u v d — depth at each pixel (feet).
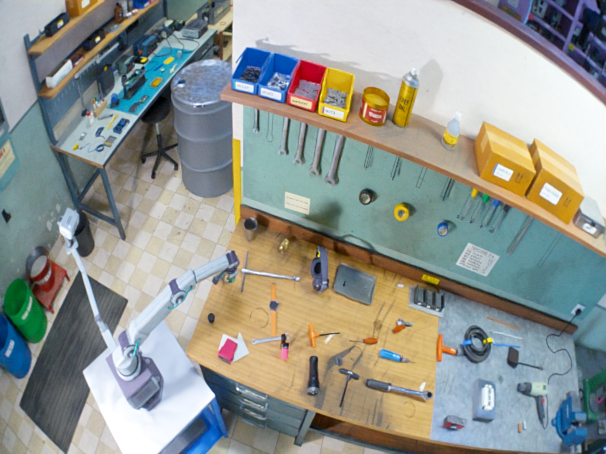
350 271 5.904
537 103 3.410
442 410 4.671
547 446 4.228
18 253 6.692
